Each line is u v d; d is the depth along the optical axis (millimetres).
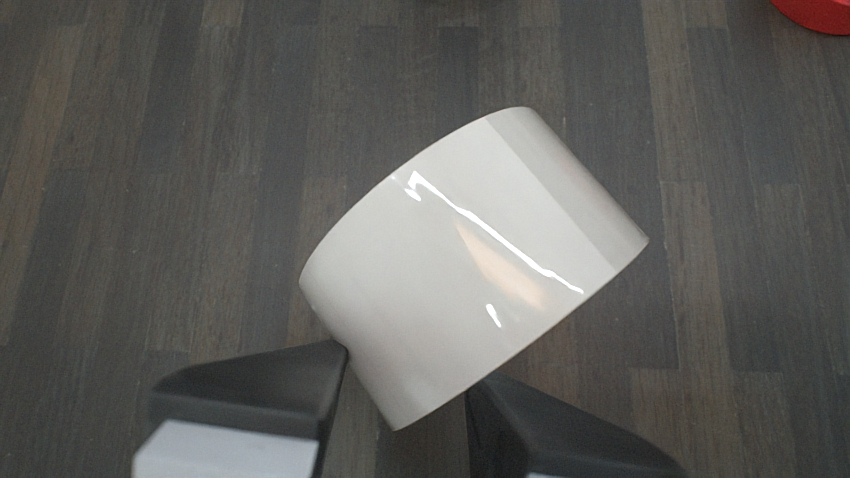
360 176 202
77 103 217
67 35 227
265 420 66
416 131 207
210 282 193
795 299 183
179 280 194
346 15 224
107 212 202
